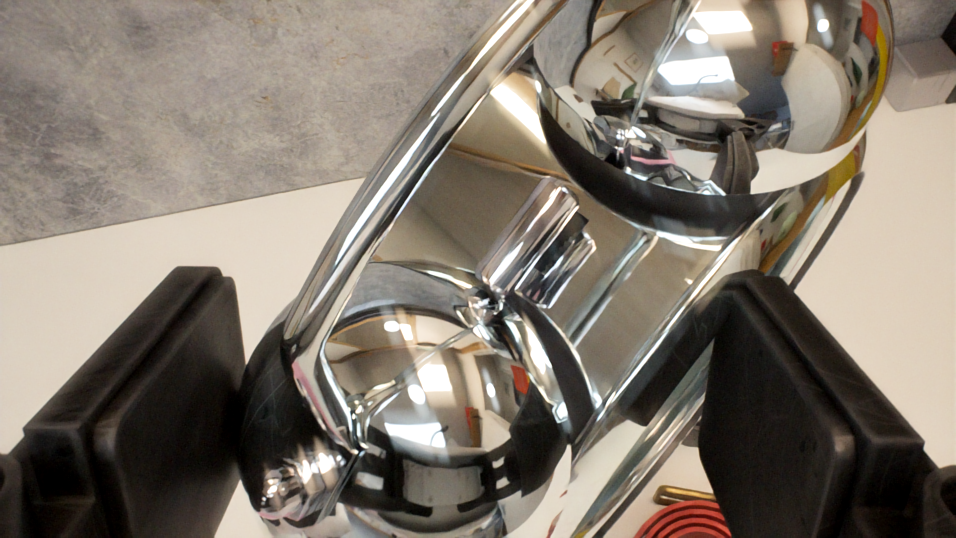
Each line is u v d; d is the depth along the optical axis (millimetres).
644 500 426
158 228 542
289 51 453
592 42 92
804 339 86
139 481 75
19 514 61
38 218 524
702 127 89
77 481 70
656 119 90
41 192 505
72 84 440
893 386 456
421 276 95
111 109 460
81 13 404
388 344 87
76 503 70
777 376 85
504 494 86
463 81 63
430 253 111
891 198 531
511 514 87
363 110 505
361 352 87
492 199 109
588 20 93
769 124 88
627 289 101
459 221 110
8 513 61
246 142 507
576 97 96
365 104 501
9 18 397
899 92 565
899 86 564
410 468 84
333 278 65
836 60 87
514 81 116
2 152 470
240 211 547
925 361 464
